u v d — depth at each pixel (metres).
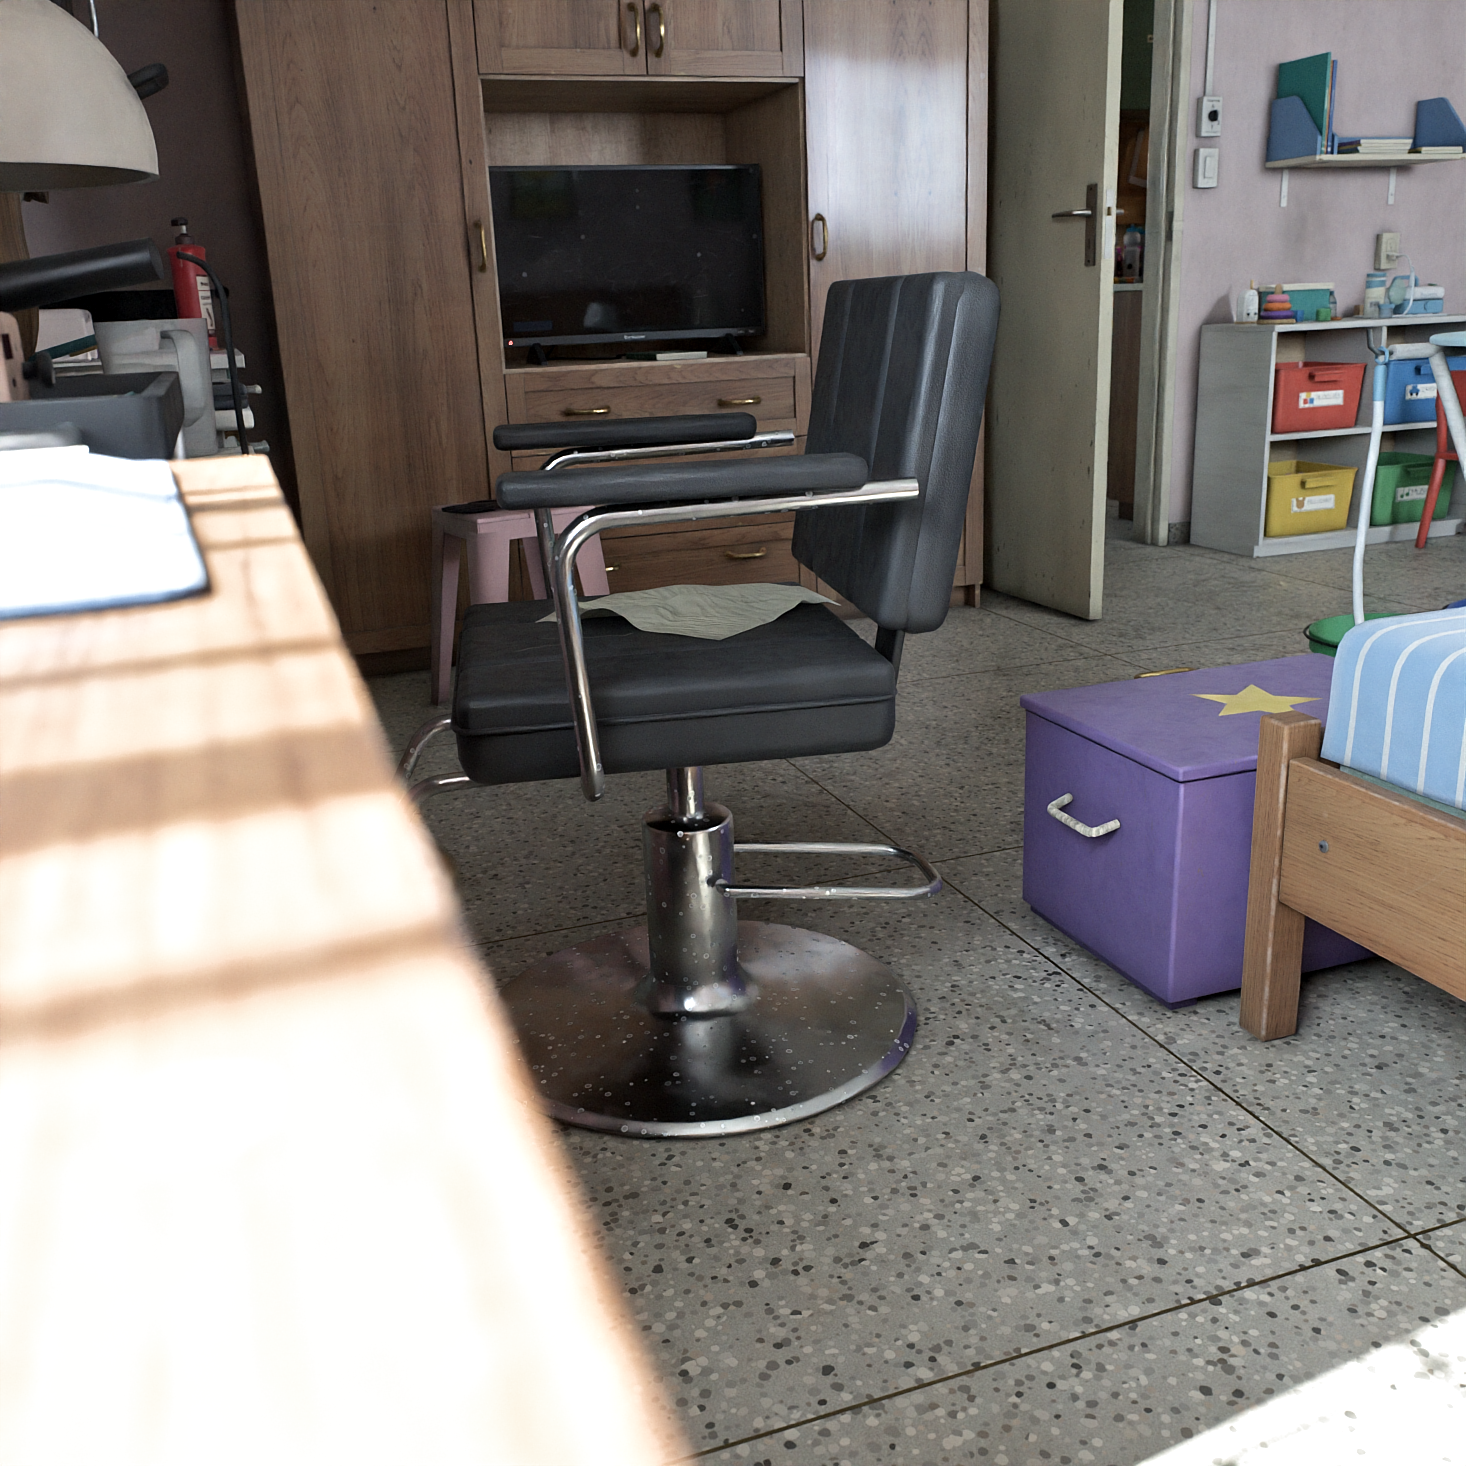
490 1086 0.106
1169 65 4.430
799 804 2.508
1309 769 1.530
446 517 3.052
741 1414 1.139
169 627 0.270
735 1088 1.570
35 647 0.258
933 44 3.533
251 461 0.584
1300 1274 1.273
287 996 0.121
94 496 0.409
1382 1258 1.289
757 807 2.502
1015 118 3.758
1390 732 1.458
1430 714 1.405
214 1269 0.086
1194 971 1.727
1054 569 3.890
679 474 1.269
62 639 0.264
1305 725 1.555
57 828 0.164
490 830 2.445
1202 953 1.724
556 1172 0.097
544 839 2.393
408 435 3.355
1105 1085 1.587
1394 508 4.711
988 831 2.346
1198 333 4.668
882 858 2.252
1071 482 3.758
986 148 3.642
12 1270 0.087
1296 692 1.915
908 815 2.434
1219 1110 1.530
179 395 1.066
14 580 0.289
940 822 2.395
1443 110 4.612
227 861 0.152
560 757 1.400
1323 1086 1.567
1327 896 1.530
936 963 1.892
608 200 3.582
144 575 0.294
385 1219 0.090
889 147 3.564
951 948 1.934
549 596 1.874
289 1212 0.092
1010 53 3.737
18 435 0.700
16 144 1.173
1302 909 1.571
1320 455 4.809
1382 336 4.485
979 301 1.354
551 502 1.257
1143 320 4.747
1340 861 1.504
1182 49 4.385
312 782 0.176
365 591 3.416
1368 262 4.819
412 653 3.544
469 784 1.507
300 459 3.281
